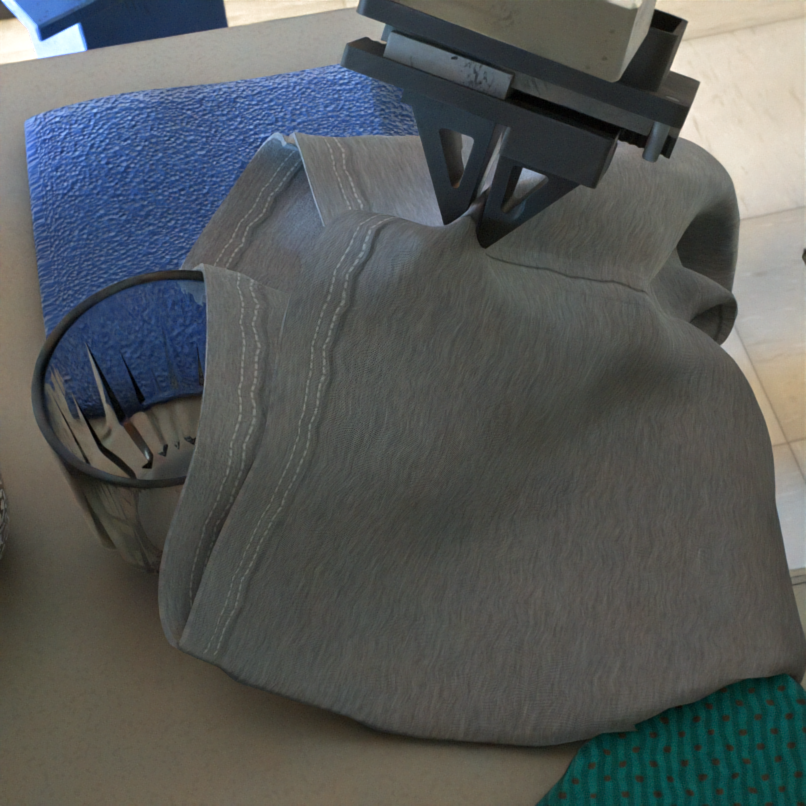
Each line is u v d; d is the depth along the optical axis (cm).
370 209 60.4
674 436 56.9
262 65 70.9
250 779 51.7
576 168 47.8
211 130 66.4
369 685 51.9
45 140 66.5
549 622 52.4
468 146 62.8
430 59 48.0
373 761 51.8
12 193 67.0
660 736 51.5
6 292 63.9
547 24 38.3
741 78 195.1
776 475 162.0
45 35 88.7
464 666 52.1
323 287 50.3
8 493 58.4
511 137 48.0
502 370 51.8
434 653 52.5
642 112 46.9
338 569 51.6
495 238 51.6
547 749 51.8
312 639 51.5
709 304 60.9
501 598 53.3
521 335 51.6
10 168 67.9
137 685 53.7
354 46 48.3
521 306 51.7
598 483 55.6
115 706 53.3
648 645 52.1
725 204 64.0
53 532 57.3
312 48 71.4
